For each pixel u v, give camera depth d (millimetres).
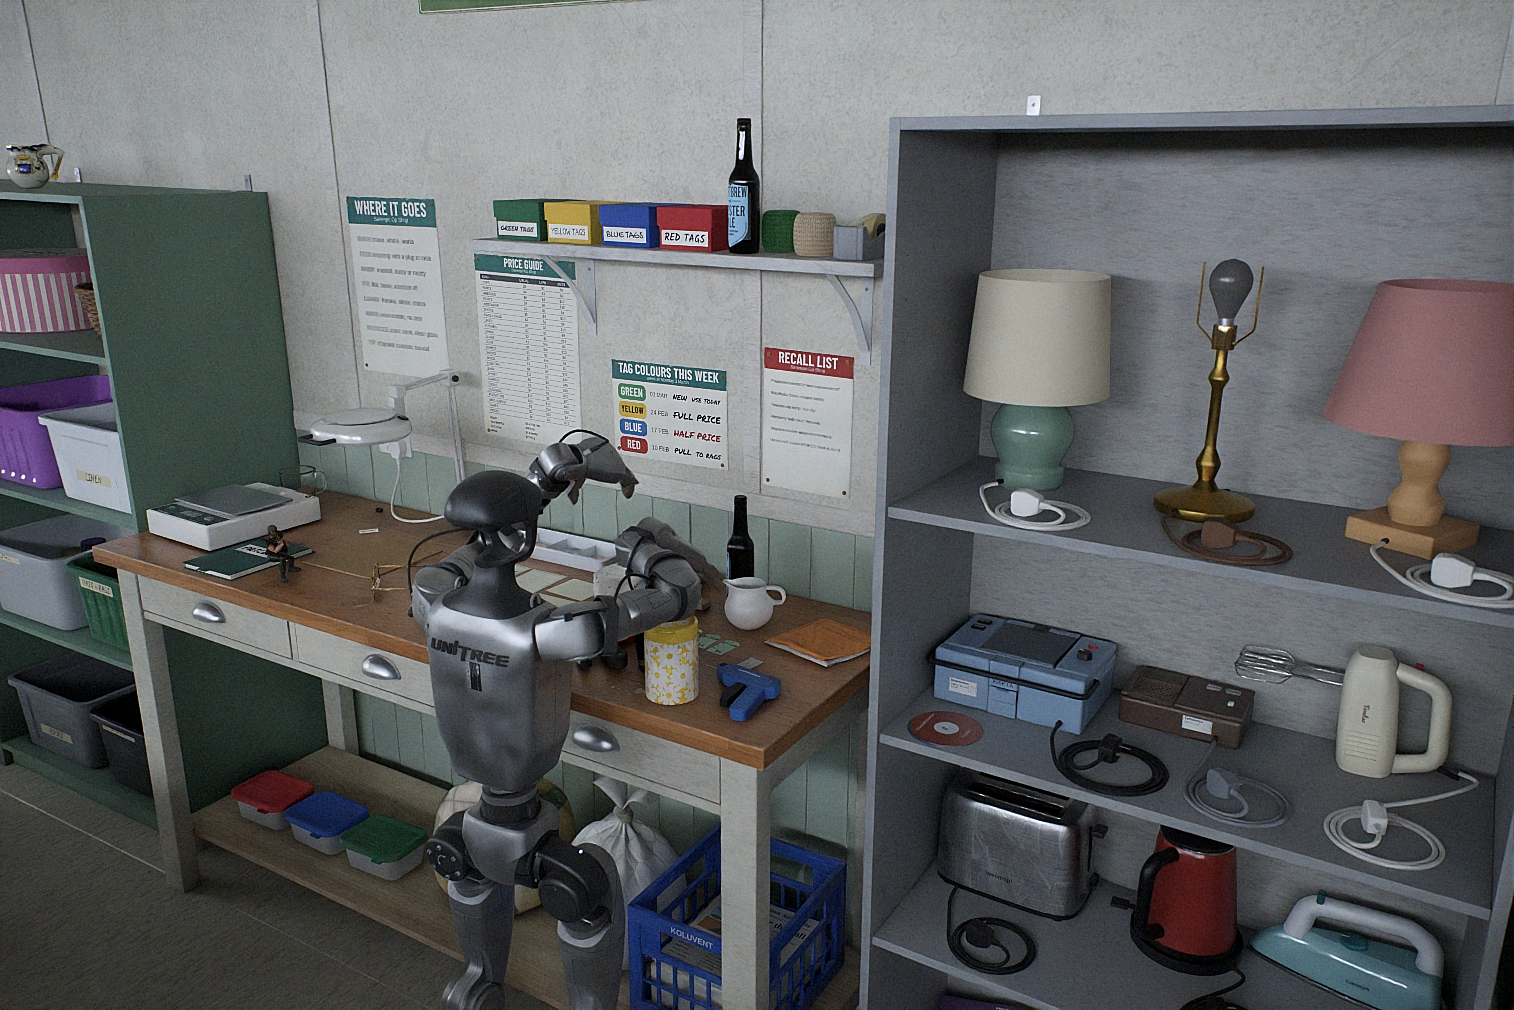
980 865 2113
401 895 2642
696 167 2285
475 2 2458
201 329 2869
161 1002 2553
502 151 2532
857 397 2224
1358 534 1650
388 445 2953
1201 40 1767
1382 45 1652
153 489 2830
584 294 2511
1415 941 1847
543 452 1897
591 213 2217
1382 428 1529
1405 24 1633
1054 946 2008
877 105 2059
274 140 2904
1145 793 1736
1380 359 1540
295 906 2864
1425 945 1840
